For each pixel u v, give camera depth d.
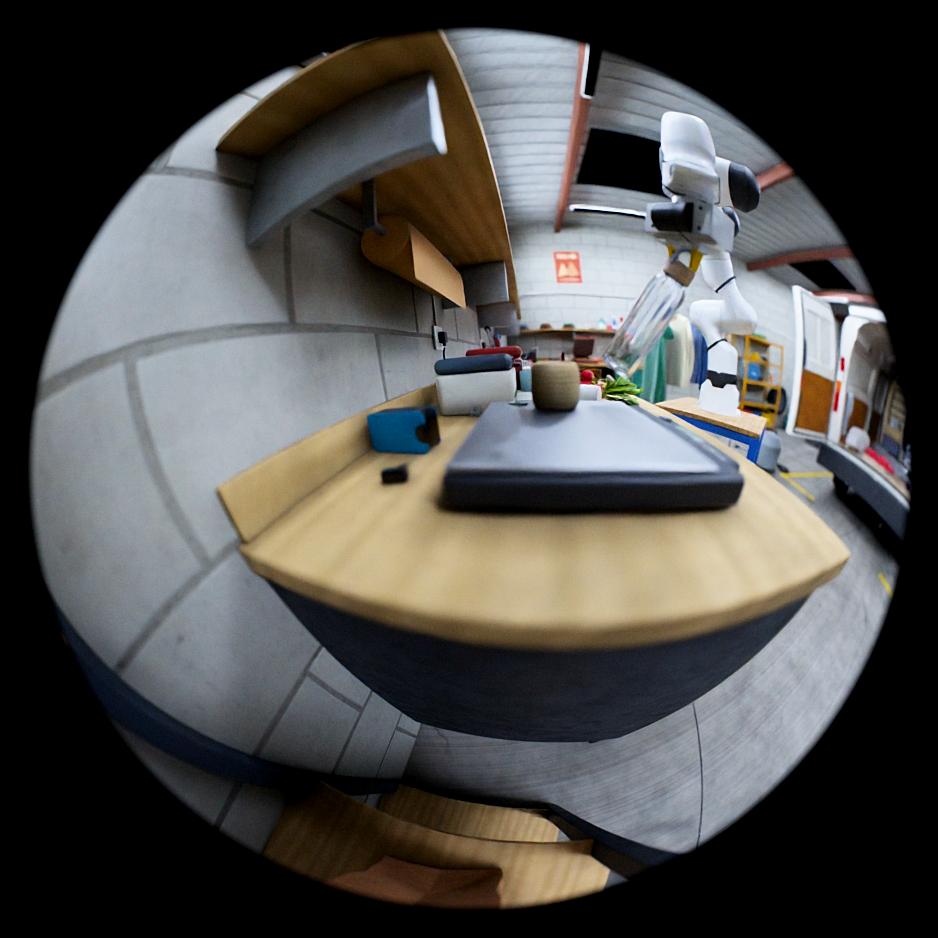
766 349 2.347
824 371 0.614
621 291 2.956
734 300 0.378
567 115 0.544
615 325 3.031
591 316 3.276
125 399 0.072
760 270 1.653
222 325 0.161
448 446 0.406
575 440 0.239
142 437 0.096
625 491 0.181
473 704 0.268
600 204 1.901
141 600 0.073
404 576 0.165
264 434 0.243
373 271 0.416
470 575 0.162
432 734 0.551
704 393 0.615
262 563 0.182
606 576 0.143
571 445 0.228
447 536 0.203
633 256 2.609
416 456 0.380
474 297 0.790
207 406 0.165
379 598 0.148
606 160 1.014
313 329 0.300
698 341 1.549
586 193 1.721
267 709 0.164
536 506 0.205
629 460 0.186
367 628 0.198
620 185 1.370
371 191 0.233
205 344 0.148
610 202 1.798
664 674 0.156
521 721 0.295
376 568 0.174
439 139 0.090
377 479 0.318
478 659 0.179
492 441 0.258
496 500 0.210
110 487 0.062
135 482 0.089
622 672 0.159
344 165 0.102
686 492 0.167
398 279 0.518
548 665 0.165
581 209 1.912
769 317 2.025
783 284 1.469
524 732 0.362
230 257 0.136
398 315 0.541
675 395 3.423
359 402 0.430
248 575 0.207
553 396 0.332
